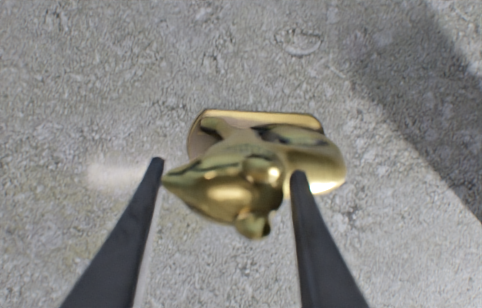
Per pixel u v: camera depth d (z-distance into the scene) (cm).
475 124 43.1
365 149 42.2
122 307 8.6
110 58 39.5
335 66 41.5
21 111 39.0
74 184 39.8
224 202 10.2
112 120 39.8
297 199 11.7
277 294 42.0
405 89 42.3
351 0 41.3
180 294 41.2
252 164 10.1
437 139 42.8
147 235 10.1
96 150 39.8
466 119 43.0
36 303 40.0
